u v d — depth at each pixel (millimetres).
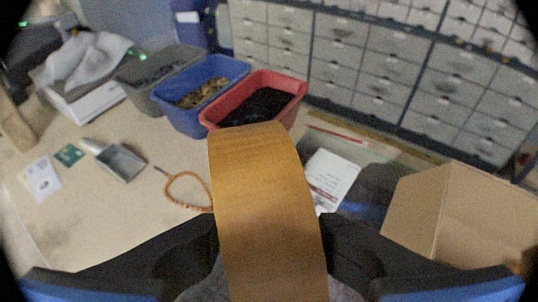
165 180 521
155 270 81
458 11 1266
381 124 1940
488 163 1619
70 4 2075
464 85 1402
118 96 686
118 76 615
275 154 118
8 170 538
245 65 632
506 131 1402
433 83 1506
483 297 51
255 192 107
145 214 466
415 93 1615
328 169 538
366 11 1561
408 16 1440
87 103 615
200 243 102
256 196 106
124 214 466
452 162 376
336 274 106
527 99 1218
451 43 1328
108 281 57
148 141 601
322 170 537
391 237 355
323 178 522
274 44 1990
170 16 2740
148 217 462
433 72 1465
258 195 106
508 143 1436
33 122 665
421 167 540
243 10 1936
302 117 658
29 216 454
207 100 526
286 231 103
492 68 1251
